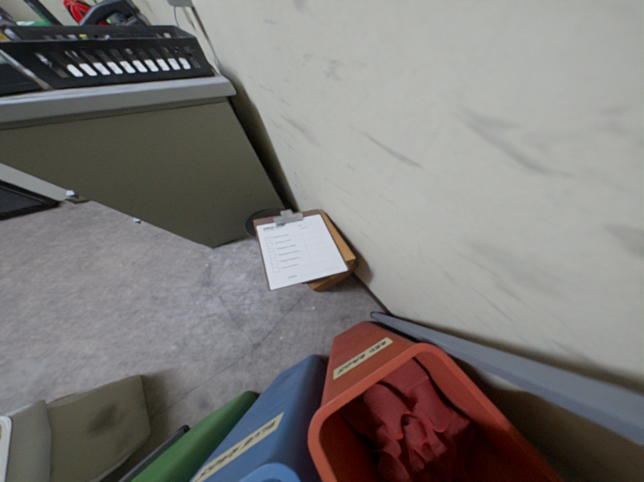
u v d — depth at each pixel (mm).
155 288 810
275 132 455
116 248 922
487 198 144
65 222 1007
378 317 638
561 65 81
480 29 93
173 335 706
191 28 470
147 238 964
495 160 124
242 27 272
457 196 164
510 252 157
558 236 122
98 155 400
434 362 308
